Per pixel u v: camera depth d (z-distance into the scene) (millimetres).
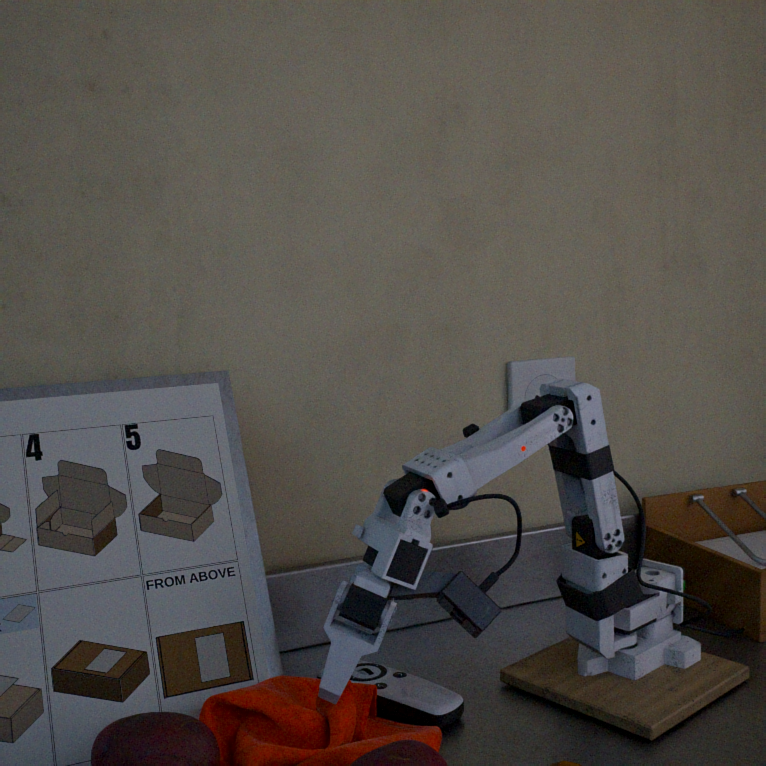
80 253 858
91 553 776
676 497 1087
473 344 1023
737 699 803
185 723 660
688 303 1129
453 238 1001
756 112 1141
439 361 1009
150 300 886
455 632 969
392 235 974
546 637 948
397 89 960
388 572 694
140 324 885
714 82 1112
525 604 1039
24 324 846
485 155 1006
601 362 1089
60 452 799
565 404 770
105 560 777
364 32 941
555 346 1063
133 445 821
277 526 957
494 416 1042
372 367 980
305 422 957
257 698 718
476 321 1021
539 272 1046
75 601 758
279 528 958
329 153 939
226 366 920
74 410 816
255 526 830
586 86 1046
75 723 725
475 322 1021
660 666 839
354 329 968
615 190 1074
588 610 798
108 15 848
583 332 1076
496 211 1018
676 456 1145
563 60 1031
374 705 794
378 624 696
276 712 708
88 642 750
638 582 799
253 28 898
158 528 801
